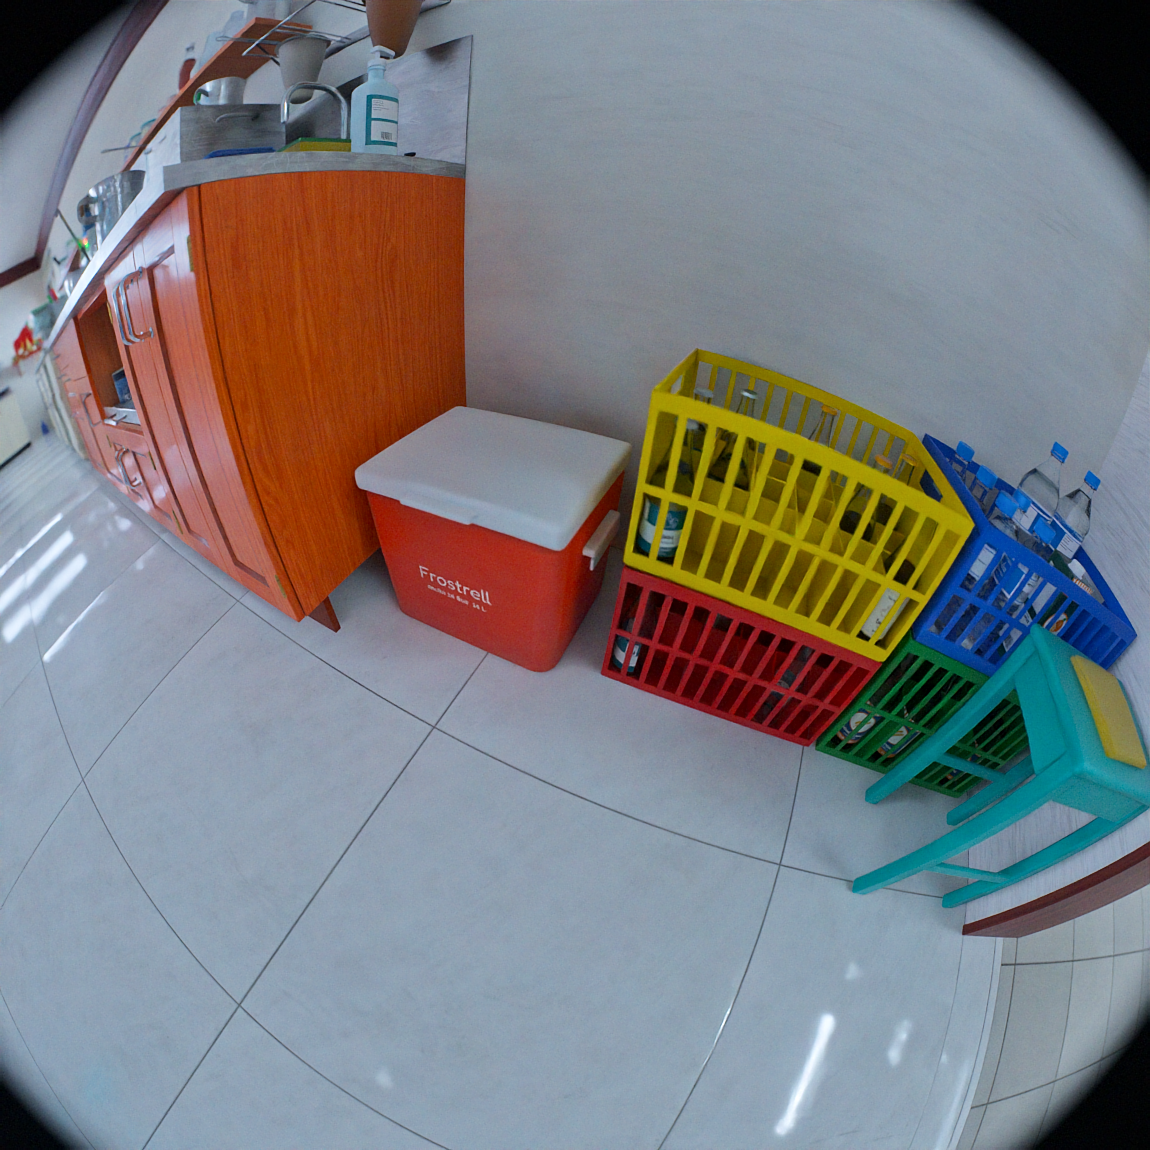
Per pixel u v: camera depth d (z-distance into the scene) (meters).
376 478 0.627
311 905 0.458
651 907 0.501
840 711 0.589
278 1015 0.318
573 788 0.636
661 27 0.233
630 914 0.495
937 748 0.443
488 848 0.561
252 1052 0.258
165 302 0.344
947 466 0.426
